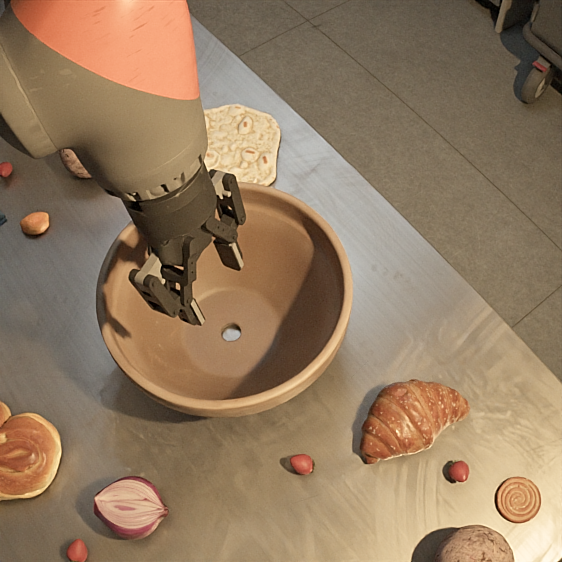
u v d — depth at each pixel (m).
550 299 1.891
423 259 0.975
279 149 1.064
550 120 2.176
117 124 0.483
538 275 1.925
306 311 0.897
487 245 1.971
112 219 1.015
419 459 0.852
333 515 0.824
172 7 0.455
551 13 1.943
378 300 0.949
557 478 0.834
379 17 2.393
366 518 0.822
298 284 0.911
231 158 1.050
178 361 0.889
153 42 0.455
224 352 0.911
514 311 1.878
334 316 0.834
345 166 1.048
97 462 0.858
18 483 0.808
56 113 0.461
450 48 2.321
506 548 0.738
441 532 0.811
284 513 0.827
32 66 0.442
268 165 1.039
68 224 1.014
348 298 0.807
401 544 0.806
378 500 0.831
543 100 2.215
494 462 0.846
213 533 0.818
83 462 0.858
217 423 0.878
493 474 0.840
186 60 0.491
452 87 2.239
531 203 2.032
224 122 1.080
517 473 0.839
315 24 2.379
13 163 1.068
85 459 0.860
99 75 0.448
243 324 0.928
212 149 1.057
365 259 0.977
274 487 0.841
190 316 0.694
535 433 0.861
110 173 0.534
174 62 0.479
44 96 0.452
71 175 1.053
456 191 2.054
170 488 0.843
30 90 0.450
